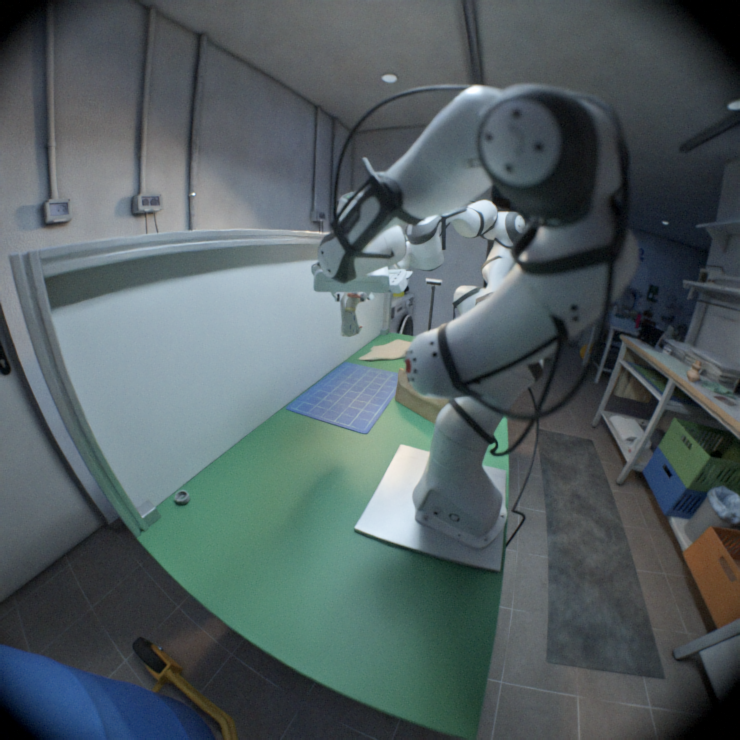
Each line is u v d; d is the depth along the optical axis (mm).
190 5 504
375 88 1394
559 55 702
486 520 449
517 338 287
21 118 340
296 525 514
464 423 447
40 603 533
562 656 577
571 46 618
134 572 843
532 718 414
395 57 1019
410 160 287
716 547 498
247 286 667
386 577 414
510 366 291
